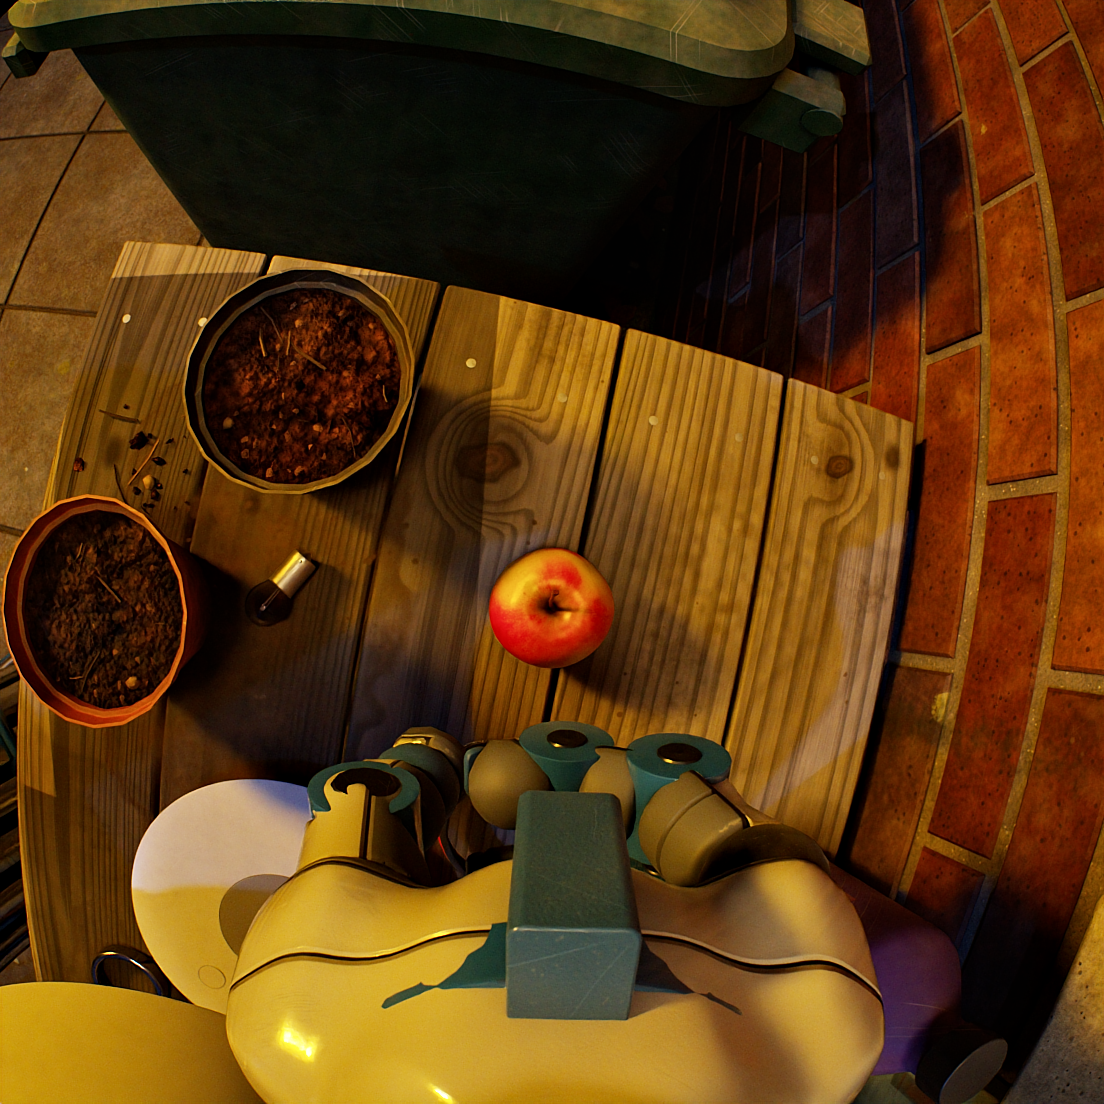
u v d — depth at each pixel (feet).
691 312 3.586
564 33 0.969
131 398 1.133
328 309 0.974
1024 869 0.945
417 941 0.282
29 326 3.437
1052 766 0.961
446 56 1.130
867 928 0.876
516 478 1.282
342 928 0.297
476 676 1.259
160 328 1.146
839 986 0.279
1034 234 1.152
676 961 0.266
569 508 1.301
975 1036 0.631
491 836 1.256
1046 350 1.128
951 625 1.331
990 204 1.319
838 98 1.157
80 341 3.532
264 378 0.956
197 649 1.102
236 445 0.954
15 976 3.198
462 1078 0.204
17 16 0.709
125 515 0.905
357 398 0.984
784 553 1.388
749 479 1.376
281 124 1.403
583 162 1.518
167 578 0.928
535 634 1.105
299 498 1.202
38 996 0.365
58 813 1.071
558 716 1.287
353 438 0.984
